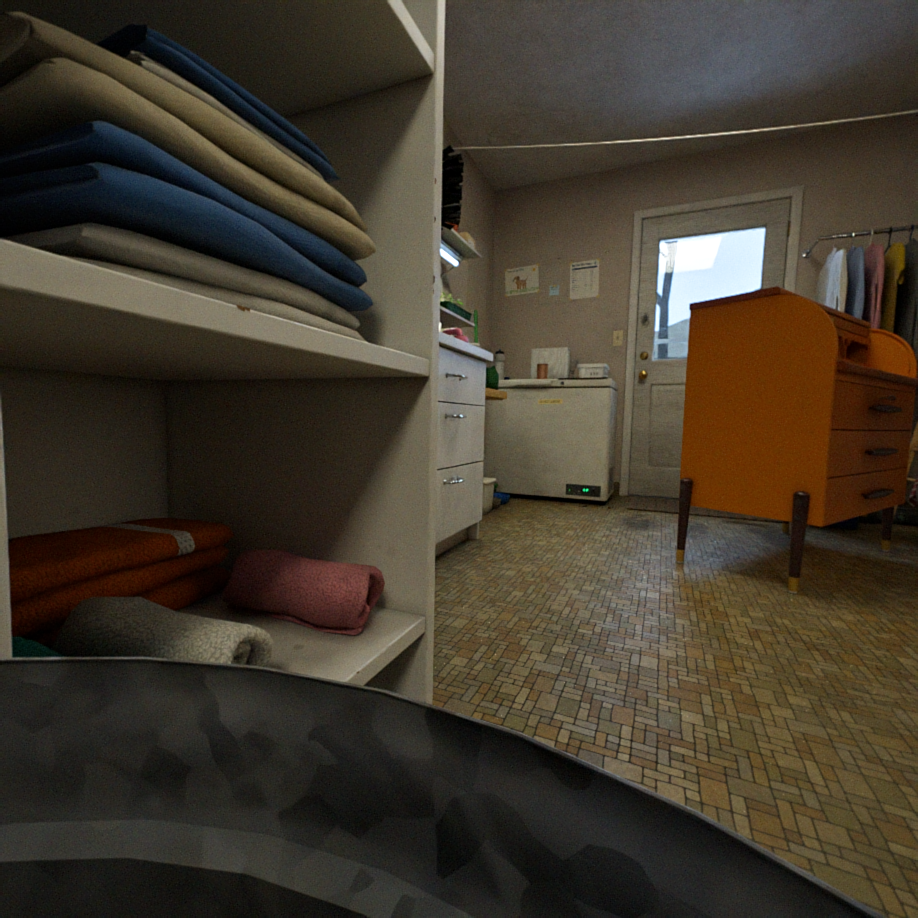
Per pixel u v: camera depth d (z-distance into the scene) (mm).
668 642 1227
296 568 511
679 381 3508
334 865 101
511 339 3982
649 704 956
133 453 660
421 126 514
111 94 254
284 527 623
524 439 3384
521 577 1704
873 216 3033
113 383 632
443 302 2646
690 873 70
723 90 2760
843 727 906
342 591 478
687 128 3107
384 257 541
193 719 106
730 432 1796
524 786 85
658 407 3577
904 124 2956
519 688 999
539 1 2203
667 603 1492
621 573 1777
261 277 352
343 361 402
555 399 3280
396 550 559
